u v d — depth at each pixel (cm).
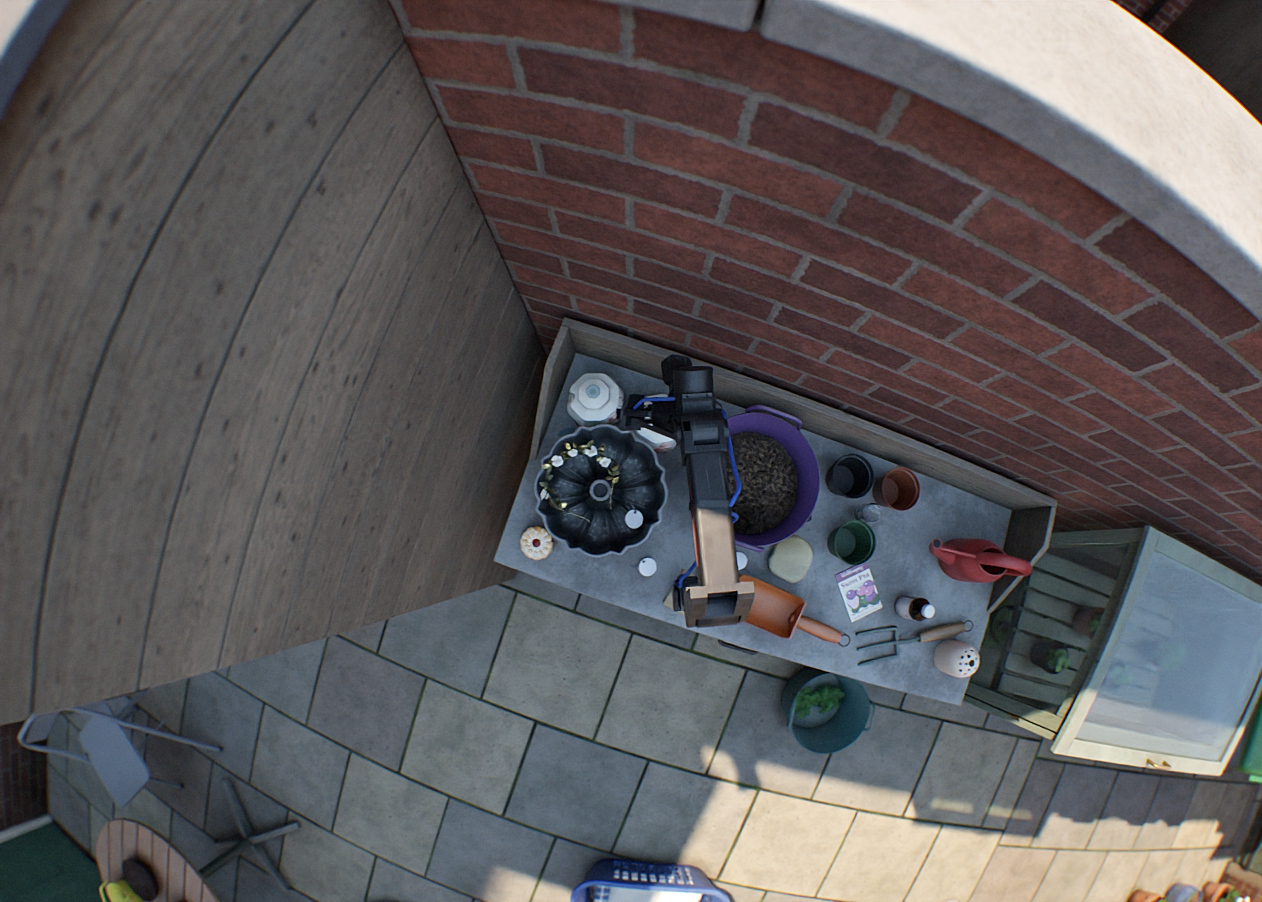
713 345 102.5
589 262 85.6
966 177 39.7
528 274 98.1
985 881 183.2
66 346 23.6
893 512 119.8
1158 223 29.6
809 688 194.8
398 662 203.0
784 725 197.4
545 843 192.7
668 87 43.6
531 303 112.7
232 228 34.7
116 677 33.1
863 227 53.3
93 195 21.7
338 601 73.5
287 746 198.5
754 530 114.3
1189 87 27.6
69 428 25.5
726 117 45.1
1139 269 37.3
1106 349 51.2
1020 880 182.0
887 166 43.1
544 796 195.4
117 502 31.3
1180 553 81.7
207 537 43.0
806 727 196.6
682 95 44.1
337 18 33.8
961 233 47.0
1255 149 26.9
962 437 97.8
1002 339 61.0
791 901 186.6
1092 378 58.2
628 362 119.9
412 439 83.1
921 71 29.8
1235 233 25.5
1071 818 185.0
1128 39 28.1
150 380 31.9
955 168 39.3
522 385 133.7
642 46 39.4
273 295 42.6
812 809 192.3
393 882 190.1
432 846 192.7
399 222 58.0
